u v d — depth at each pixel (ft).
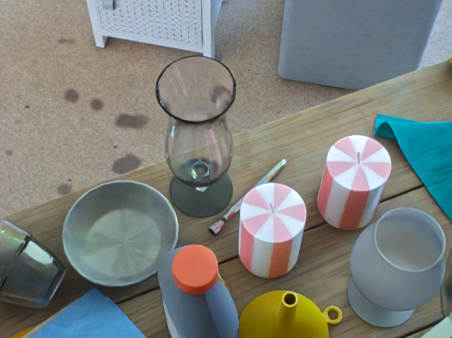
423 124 3.231
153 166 3.177
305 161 3.190
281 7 7.316
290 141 3.236
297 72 6.749
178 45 6.807
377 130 3.221
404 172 3.167
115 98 6.819
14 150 6.562
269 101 6.808
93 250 2.984
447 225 3.054
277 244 2.673
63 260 2.978
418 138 3.205
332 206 2.928
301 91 6.859
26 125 6.681
